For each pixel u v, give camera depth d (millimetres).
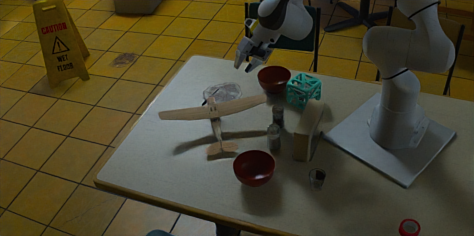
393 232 1135
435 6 1104
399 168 1285
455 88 2713
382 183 1265
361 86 1615
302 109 1540
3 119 2876
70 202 2276
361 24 3394
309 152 1332
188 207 1266
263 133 1471
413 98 1231
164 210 2194
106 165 1419
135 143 1487
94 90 3021
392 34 1144
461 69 2861
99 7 4034
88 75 3107
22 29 3880
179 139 1484
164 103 1636
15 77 3261
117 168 1405
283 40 2092
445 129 1389
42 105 2949
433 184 1241
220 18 3633
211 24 3568
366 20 3347
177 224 2123
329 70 2962
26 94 3070
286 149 1407
